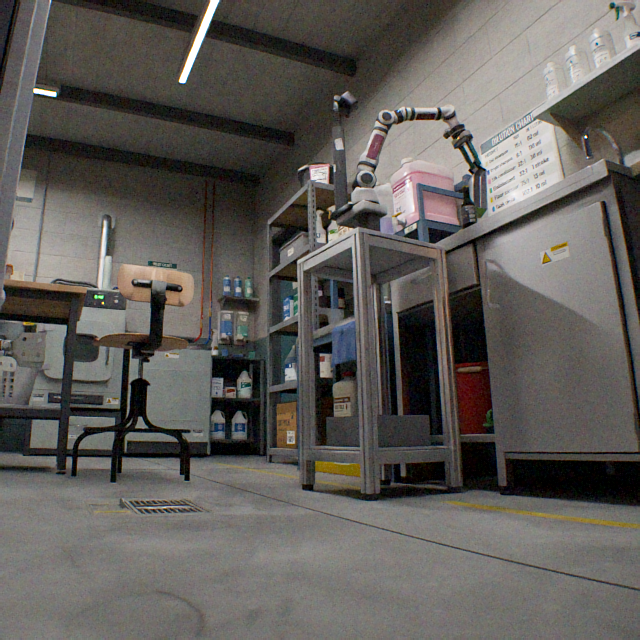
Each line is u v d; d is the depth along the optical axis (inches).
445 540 35.65
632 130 71.98
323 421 120.96
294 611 21.39
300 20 139.47
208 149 206.63
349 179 151.94
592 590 22.29
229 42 141.62
